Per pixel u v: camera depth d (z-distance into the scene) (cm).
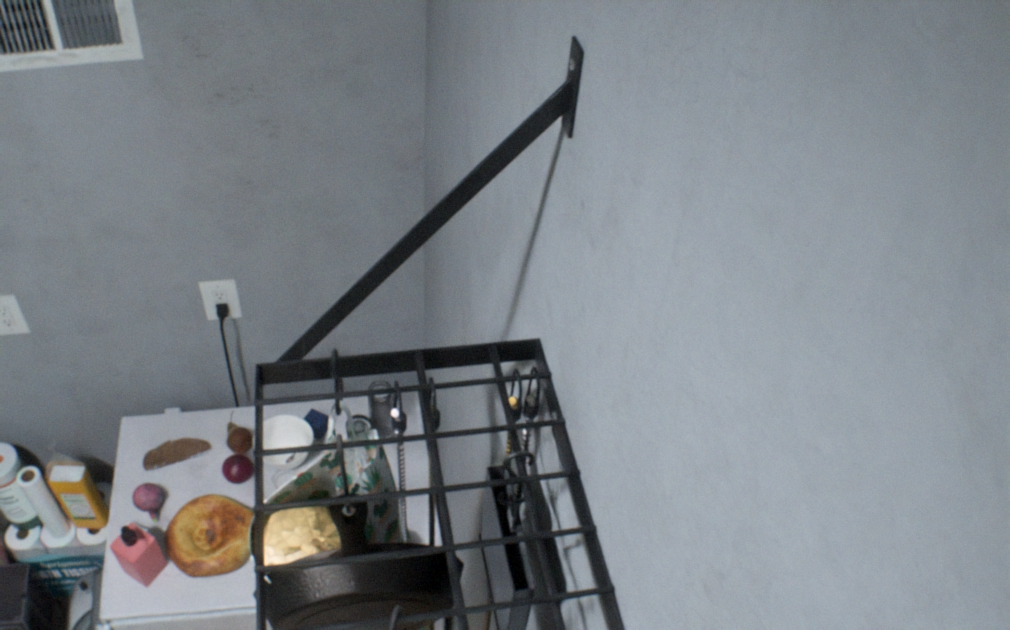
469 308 136.5
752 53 37.7
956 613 26.2
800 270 35.4
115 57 155.7
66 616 241.0
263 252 197.7
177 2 151.4
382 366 84.8
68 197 175.9
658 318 52.9
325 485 102.7
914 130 27.0
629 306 58.3
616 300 61.0
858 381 31.6
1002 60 22.6
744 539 42.6
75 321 200.9
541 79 77.2
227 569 185.4
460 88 126.9
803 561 36.6
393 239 202.7
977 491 25.1
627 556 63.0
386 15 162.3
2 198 172.3
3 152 164.8
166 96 164.6
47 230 180.6
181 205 183.7
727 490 44.4
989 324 24.2
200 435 214.8
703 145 44.0
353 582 89.7
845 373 32.5
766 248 38.3
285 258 200.3
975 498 25.2
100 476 245.5
